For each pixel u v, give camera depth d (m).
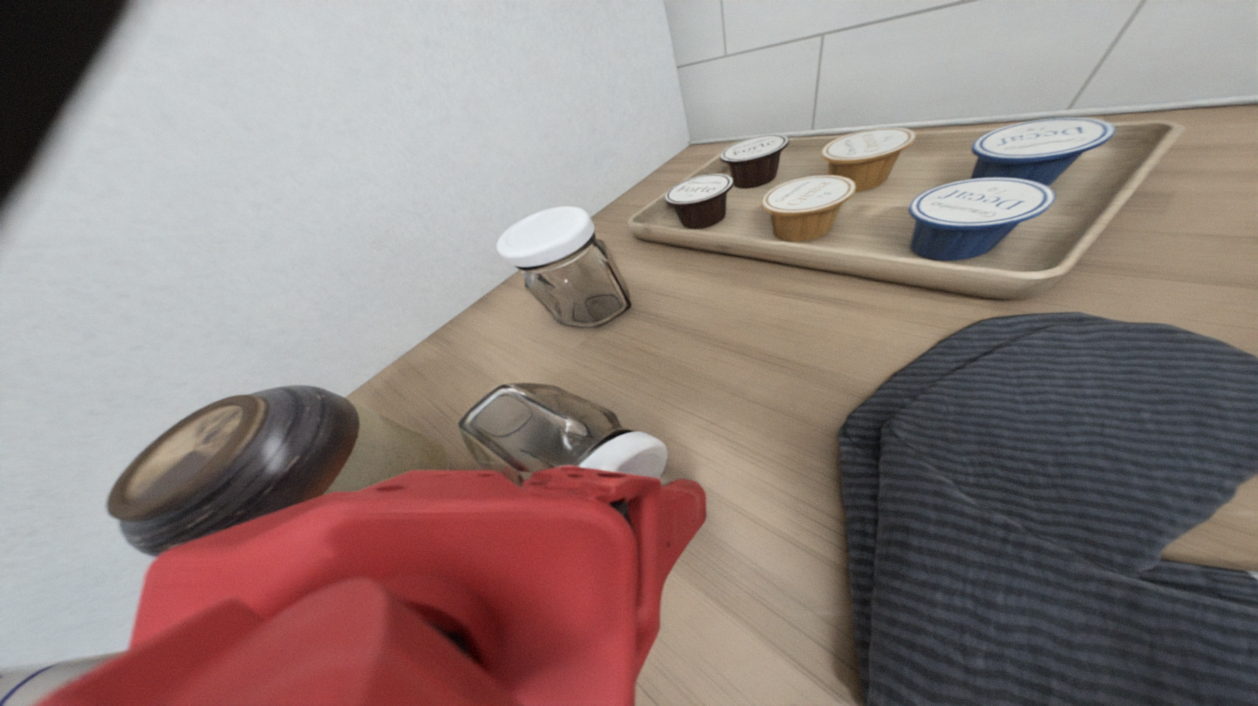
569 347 0.222
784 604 0.110
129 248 0.167
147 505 0.108
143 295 0.177
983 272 0.144
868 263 0.172
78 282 0.162
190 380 0.206
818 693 0.096
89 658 0.069
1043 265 0.151
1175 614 0.079
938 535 0.090
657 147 0.349
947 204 0.157
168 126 0.157
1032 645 0.079
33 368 0.166
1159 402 0.106
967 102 0.235
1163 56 0.181
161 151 0.159
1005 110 0.229
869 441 0.127
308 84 0.178
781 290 0.197
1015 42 0.203
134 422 0.199
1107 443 0.103
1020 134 0.171
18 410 0.170
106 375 0.183
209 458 0.119
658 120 0.333
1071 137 0.159
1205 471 0.095
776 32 0.257
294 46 0.169
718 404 0.163
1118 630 0.079
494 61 0.225
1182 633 0.078
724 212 0.249
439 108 0.218
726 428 0.154
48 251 0.153
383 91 0.198
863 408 0.135
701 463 0.148
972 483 0.105
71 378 0.176
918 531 0.092
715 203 0.235
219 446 0.122
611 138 0.310
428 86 0.209
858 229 0.203
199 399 0.213
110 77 0.142
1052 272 0.134
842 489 0.120
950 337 0.146
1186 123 0.183
